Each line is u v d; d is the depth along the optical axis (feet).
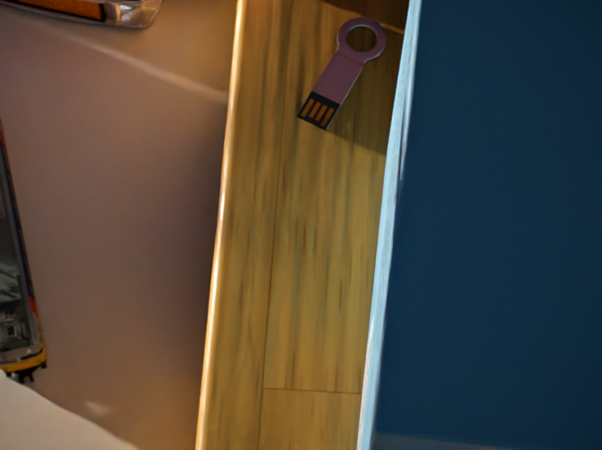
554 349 0.929
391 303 0.941
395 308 0.939
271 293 1.497
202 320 1.794
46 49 1.946
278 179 1.550
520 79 1.008
